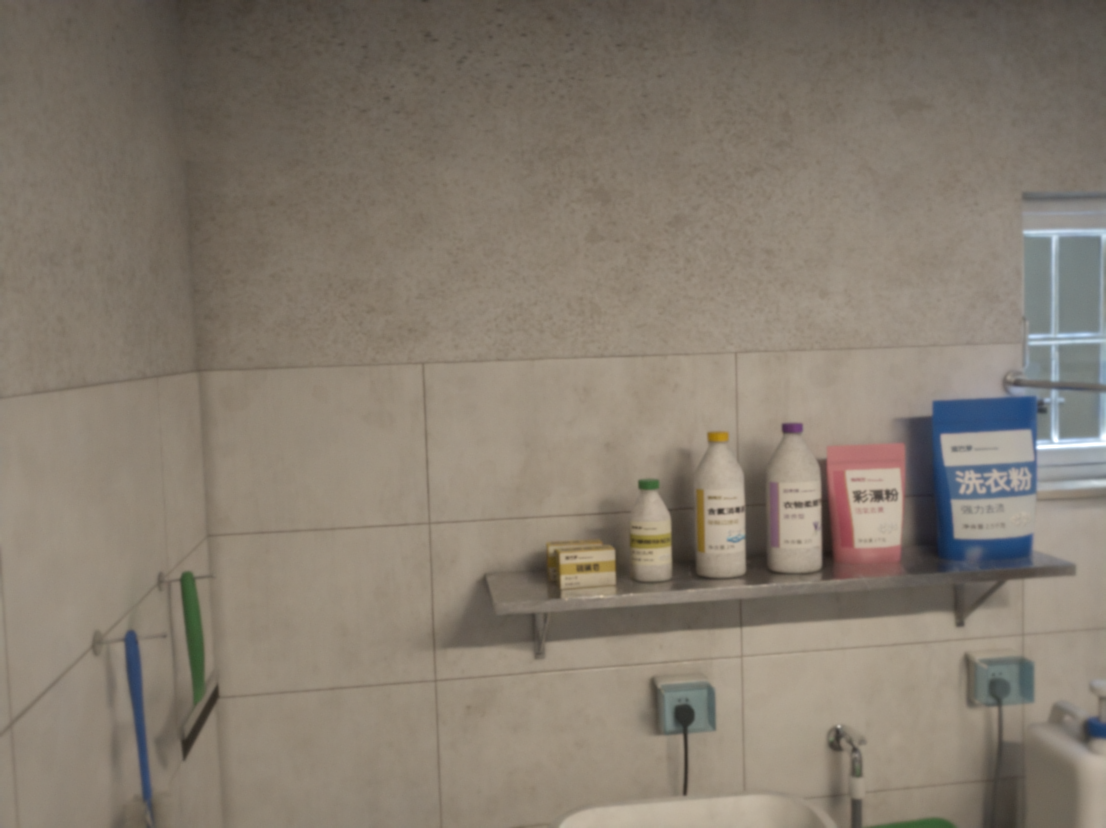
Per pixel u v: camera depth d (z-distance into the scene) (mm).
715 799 1694
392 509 1850
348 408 1827
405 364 1837
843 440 1968
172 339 1603
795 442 1795
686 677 1926
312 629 1842
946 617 2022
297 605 1835
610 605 1691
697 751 1963
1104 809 1725
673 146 1886
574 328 1880
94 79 1250
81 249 1173
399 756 1879
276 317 1801
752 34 1895
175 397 1599
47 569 1021
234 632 1822
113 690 1221
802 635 1980
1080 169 2007
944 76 1955
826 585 1745
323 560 1837
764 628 1968
